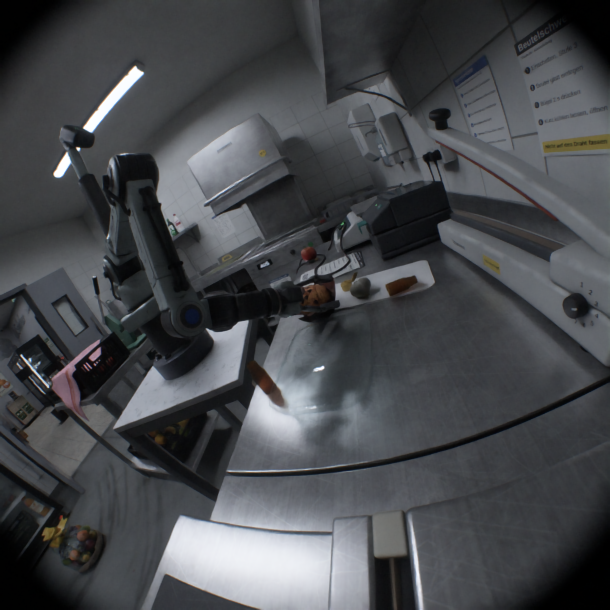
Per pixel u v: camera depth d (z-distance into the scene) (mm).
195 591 93
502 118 329
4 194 1221
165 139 2234
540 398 153
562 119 206
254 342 566
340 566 71
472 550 53
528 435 137
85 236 2799
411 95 637
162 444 1364
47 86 787
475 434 168
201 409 408
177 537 138
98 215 477
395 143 914
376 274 548
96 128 1464
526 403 159
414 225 542
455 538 60
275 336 524
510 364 201
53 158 1378
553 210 168
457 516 67
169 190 2538
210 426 1376
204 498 1086
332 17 289
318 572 93
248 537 127
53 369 3481
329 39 361
